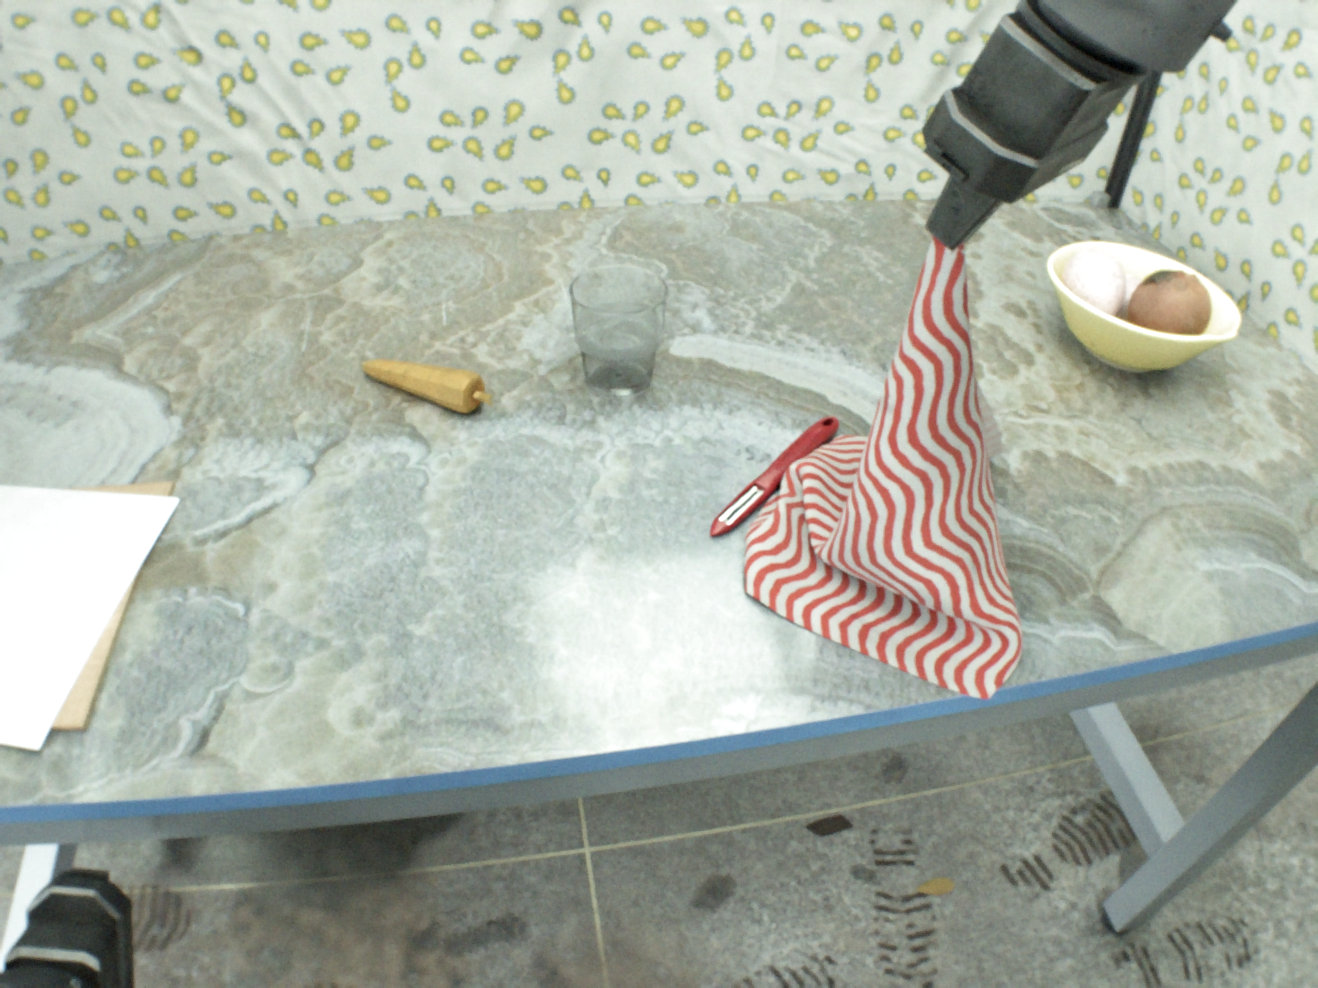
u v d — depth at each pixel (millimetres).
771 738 495
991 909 1187
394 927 1123
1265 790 862
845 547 537
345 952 1089
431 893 1166
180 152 838
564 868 1211
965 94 358
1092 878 1223
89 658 481
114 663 485
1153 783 1104
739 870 1224
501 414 688
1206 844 957
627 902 1179
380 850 1207
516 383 721
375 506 602
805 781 1340
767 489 626
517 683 500
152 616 515
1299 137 796
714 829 1272
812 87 942
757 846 1254
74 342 744
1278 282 858
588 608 545
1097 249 768
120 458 625
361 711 477
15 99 750
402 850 1211
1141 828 1083
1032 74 332
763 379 744
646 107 923
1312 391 797
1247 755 1390
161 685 477
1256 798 876
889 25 907
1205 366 814
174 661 491
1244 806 894
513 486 626
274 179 885
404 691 490
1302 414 763
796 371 756
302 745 457
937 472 497
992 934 1158
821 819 1289
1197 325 711
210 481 612
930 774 1357
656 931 1149
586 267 878
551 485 629
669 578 568
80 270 850
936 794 1330
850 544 533
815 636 538
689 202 1011
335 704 479
